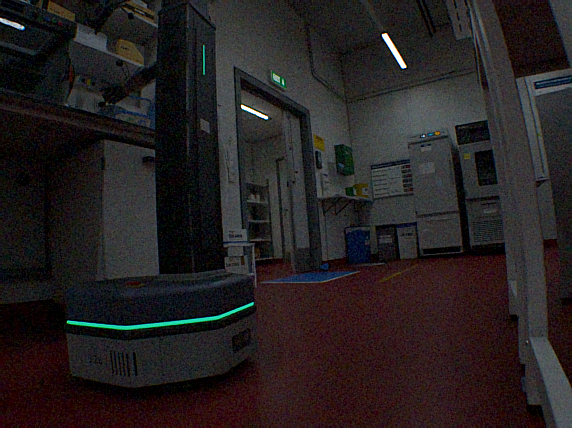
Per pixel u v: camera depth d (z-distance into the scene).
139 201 1.499
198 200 0.881
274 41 4.190
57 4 1.763
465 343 0.900
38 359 0.956
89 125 1.314
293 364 0.897
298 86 4.595
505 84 0.511
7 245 1.518
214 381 0.800
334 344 1.056
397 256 5.346
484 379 0.644
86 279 1.410
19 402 0.631
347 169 5.326
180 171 0.859
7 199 1.539
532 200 0.487
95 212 1.381
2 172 1.526
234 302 0.851
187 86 0.876
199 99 0.922
